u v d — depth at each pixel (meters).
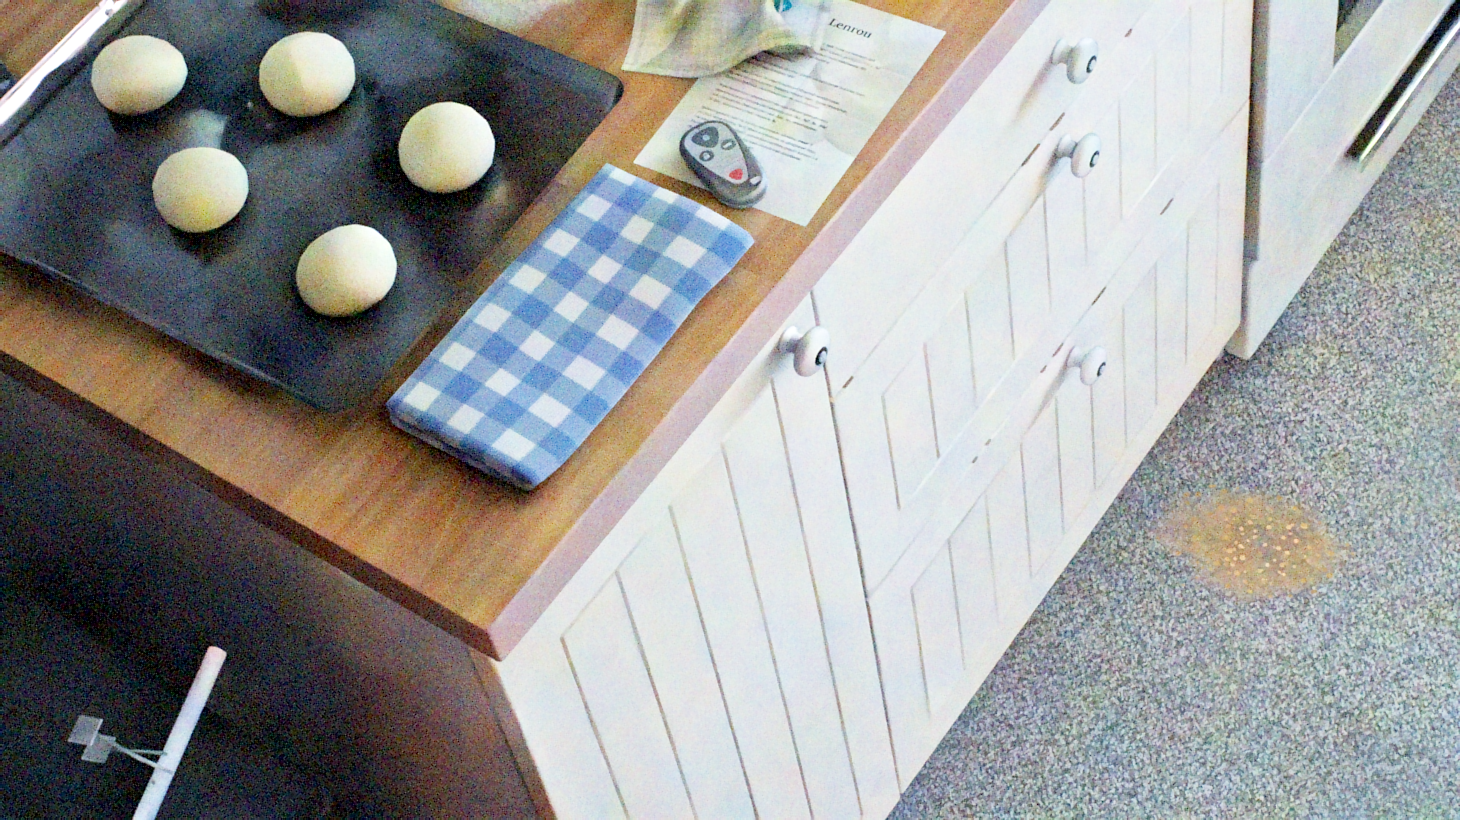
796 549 1.685
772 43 1.564
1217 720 2.198
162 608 1.768
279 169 1.590
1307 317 2.445
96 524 1.707
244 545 1.525
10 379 1.571
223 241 1.560
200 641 1.771
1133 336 2.076
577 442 1.418
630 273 1.476
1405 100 2.367
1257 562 2.288
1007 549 2.036
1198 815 2.147
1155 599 2.281
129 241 1.572
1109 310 2.002
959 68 1.561
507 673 1.421
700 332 1.464
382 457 1.443
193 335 1.517
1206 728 2.195
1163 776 2.174
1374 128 2.350
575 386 1.436
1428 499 2.302
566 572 1.406
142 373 1.507
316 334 1.503
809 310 1.550
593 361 1.445
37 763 1.394
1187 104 1.954
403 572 1.392
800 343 1.516
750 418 1.544
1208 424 2.387
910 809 2.190
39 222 1.593
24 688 1.425
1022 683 2.248
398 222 1.548
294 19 1.672
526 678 1.442
